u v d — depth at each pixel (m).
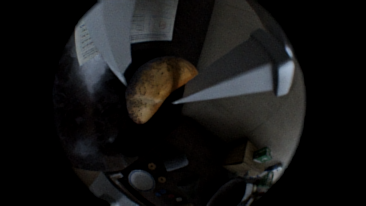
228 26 0.104
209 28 0.144
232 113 0.233
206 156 0.267
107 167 0.126
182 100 0.077
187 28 0.105
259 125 0.155
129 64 0.055
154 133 0.318
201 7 0.068
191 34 0.124
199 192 0.129
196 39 0.147
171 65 0.080
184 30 0.105
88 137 0.055
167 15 0.061
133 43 0.066
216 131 0.328
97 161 0.076
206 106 0.308
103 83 0.064
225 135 0.296
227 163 0.199
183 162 0.203
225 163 0.208
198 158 0.259
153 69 0.067
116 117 0.110
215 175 0.192
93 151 0.066
